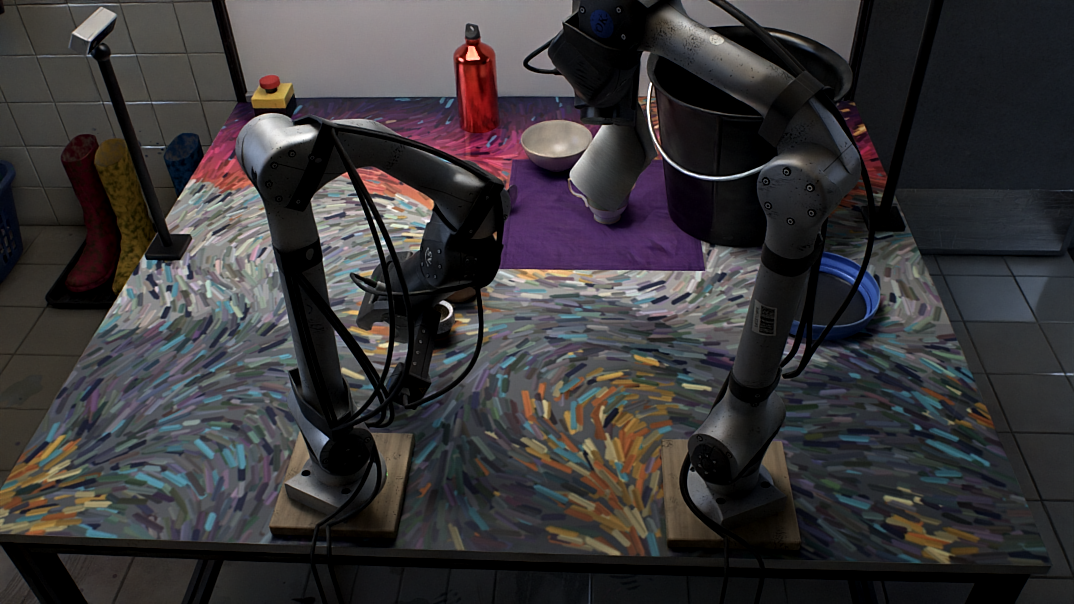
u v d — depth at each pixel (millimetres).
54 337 2582
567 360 1314
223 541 1097
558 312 1394
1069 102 2375
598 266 1475
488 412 1243
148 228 2789
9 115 2745
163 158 2809
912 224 2649
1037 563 1034
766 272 868
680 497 1103
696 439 1018
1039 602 1850
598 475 1154
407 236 1557
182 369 1328
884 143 2488
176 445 1216
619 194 1207
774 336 910
